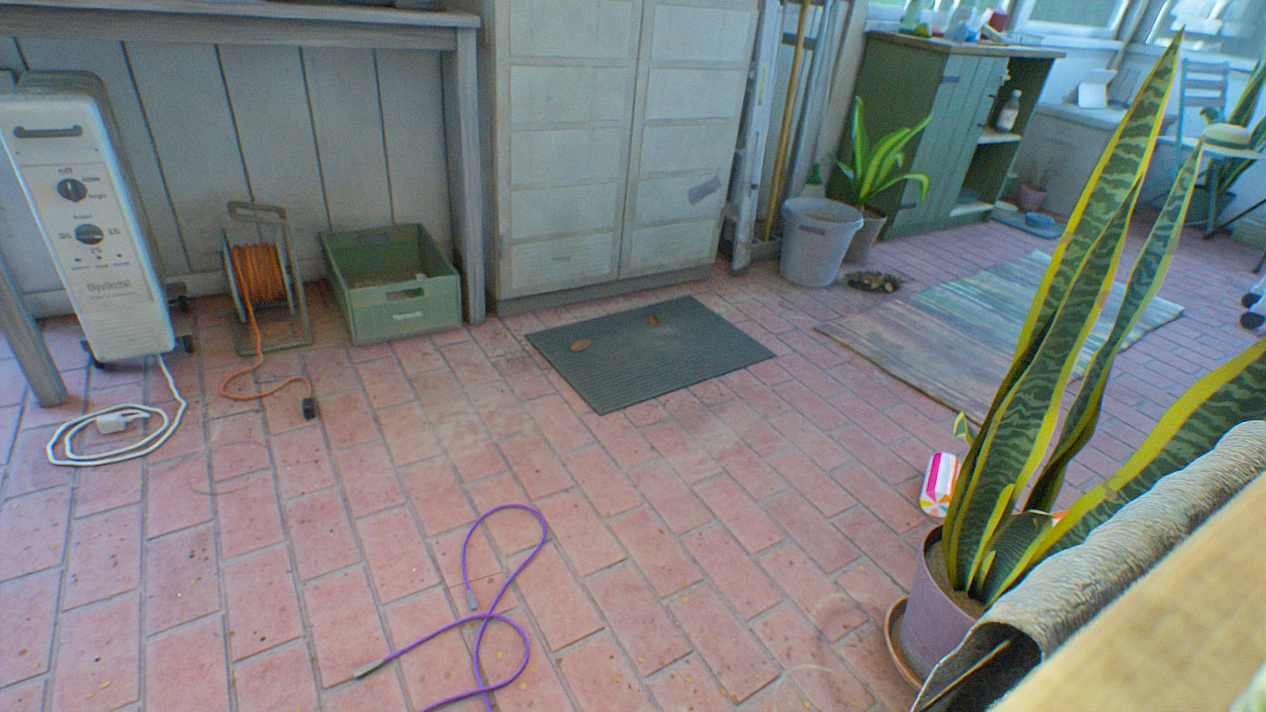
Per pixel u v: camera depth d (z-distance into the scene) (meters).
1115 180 0.714
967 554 0.912
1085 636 0.097
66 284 1.280
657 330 1.917
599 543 1.215
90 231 1.248
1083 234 0.749
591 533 1.233
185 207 1.686
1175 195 0.755
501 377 1.641
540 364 1.707
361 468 1.313
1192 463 0.296
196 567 1.078
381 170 1.904
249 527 1.158
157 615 0.999
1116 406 1.848
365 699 0.926
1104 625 0.098
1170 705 0.088
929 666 1.008
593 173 1.791
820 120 2.577
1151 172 3.854
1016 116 2.985
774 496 1.379
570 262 1.903
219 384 1.490
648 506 1.310
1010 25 3.160
